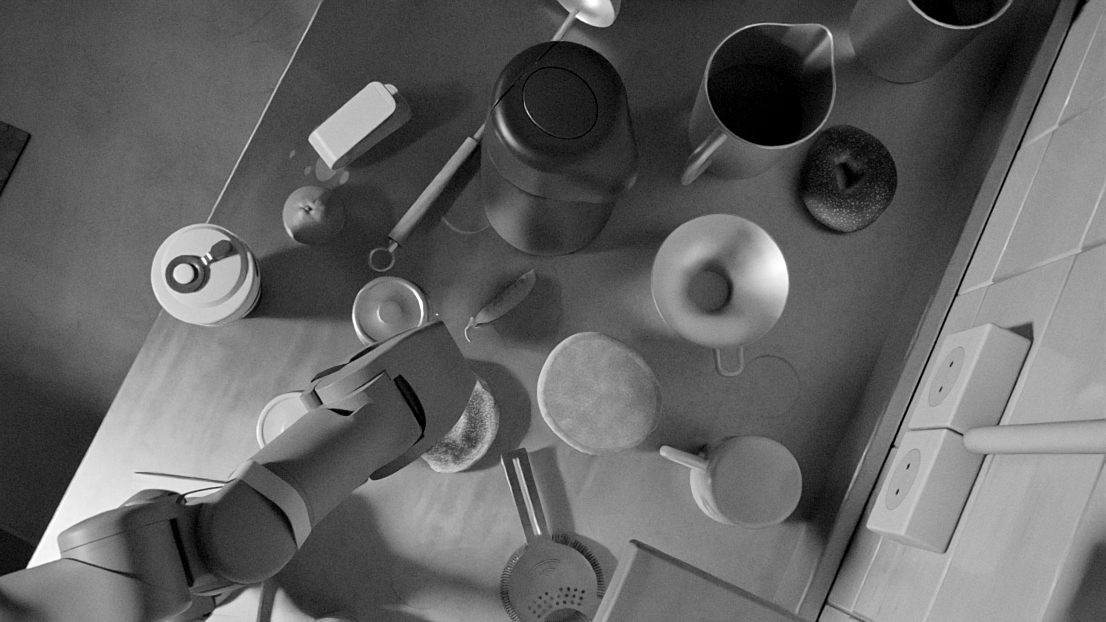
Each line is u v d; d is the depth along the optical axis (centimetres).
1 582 65.8
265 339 111.1
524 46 115.3
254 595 107.0
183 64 202.8
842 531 101.1
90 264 198.1
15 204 199.1
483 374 111.1
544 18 115.7
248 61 203.1
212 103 202.0
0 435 194.2
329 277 112.0
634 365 106.4
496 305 111.5
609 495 109.9
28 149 200.3
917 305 106.8
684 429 110.9
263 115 113.8
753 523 100.0
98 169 200.1
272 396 110.4
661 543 109.5
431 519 109.3
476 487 109.8
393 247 111.0
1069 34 107.1
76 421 194.7
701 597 50.1
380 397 82.6
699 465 103.3
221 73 202.7
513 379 111.1
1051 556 65.6
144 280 197.9
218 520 70.9
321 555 108.7
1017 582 68.1
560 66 83.9
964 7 112.9
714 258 110.3
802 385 111.6
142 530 67.7
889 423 102.3
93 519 67.1
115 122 201.2
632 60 115.3
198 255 99.1
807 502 110.3
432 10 115.5
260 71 202.9
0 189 198.8
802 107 108.2
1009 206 101.3
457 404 87.8
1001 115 108.4
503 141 83.8
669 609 50.0
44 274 197.7
